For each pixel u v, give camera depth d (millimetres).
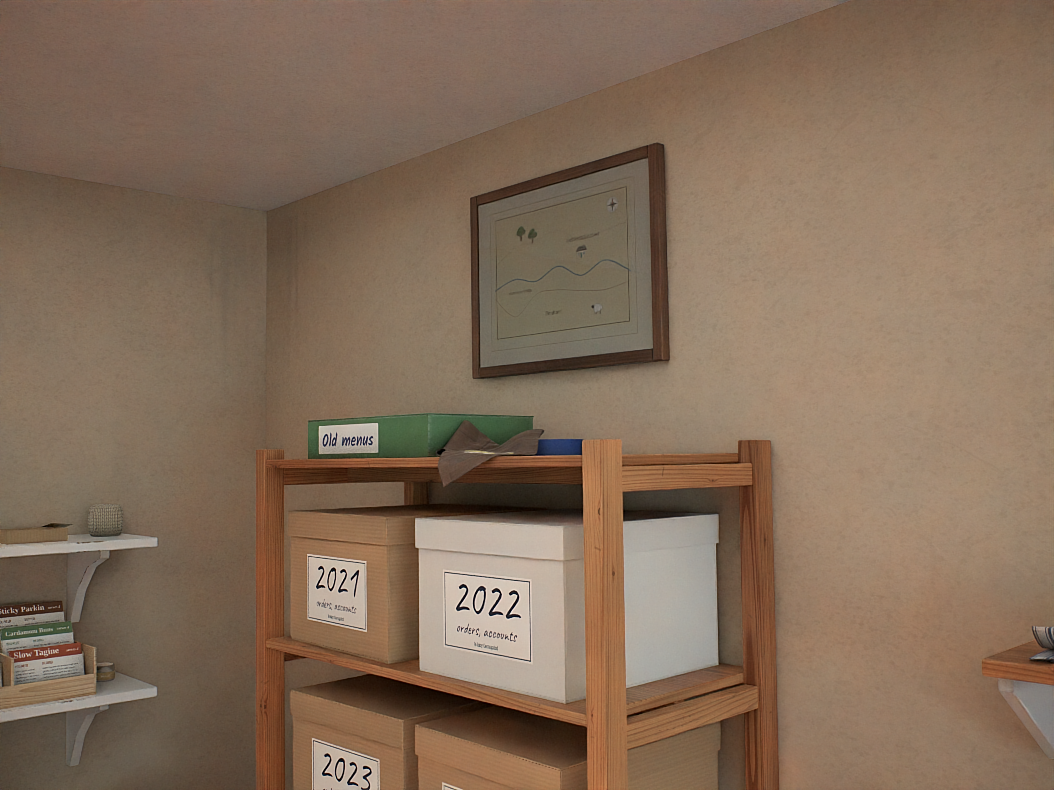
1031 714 1193
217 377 2661
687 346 1732
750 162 1651
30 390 2336
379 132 2128
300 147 2221
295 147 2220
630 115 1842
